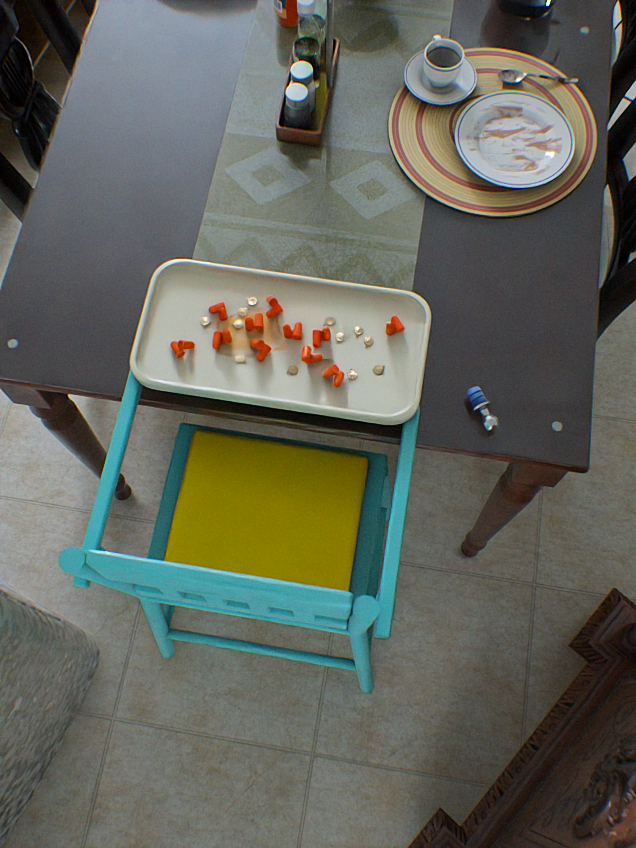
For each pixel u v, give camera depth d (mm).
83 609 1814
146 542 1866
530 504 1892
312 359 1125
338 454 1325
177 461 1346
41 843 1651
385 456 1347
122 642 1788
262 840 1651
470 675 1760
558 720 1636
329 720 1730
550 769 1577
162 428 1963
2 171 1367
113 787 1687
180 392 1123
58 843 1651
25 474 1924
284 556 1267
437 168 1309
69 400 1430
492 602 1814
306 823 1661
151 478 1919
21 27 2194
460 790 1681
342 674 1762
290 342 1148
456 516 1883
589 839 1135
